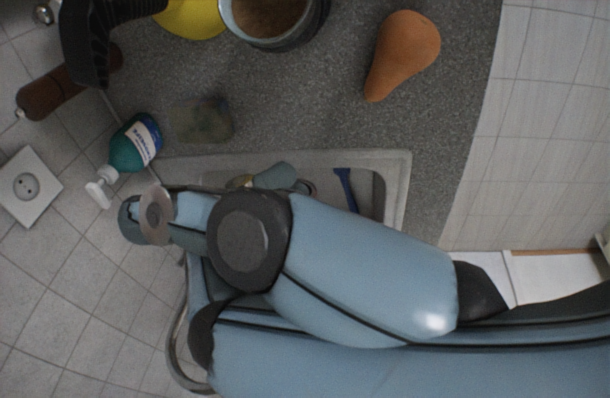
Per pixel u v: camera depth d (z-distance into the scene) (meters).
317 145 0.409
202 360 0.053
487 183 1.477
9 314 0.236
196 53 0.326
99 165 0.398
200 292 0.067
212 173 0.564
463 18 0.241
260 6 0.242
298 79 0.335
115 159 0.359
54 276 0.311
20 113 0.217
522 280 1.714
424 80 0.304
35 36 0.260
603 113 0.966
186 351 0.611
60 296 0.317
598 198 1.341
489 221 1.709
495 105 1.126
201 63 0.336
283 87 0.347
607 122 0.989
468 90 0.299
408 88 0.316
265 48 0.224
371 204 0.729
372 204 0.728
